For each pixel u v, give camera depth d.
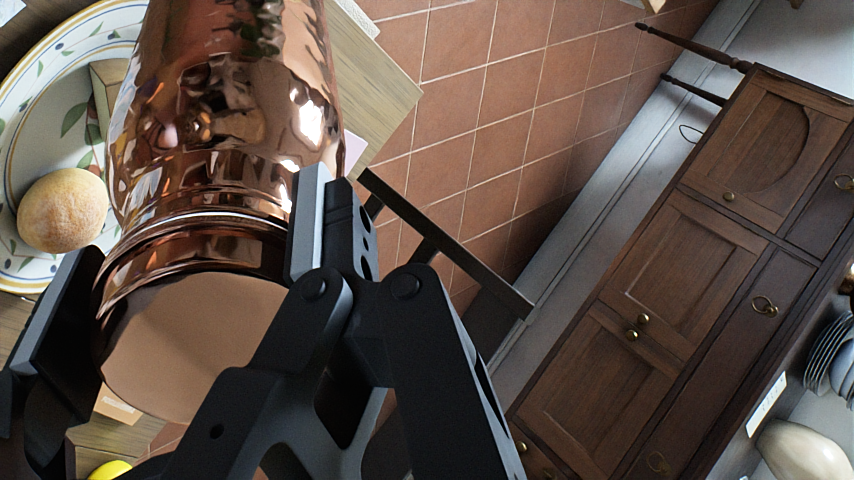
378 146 1.029
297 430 0.116
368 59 0.958
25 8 0.674
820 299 2.015
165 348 0.161
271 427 0.111
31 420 0.150
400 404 0.106
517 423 2.275
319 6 0.286
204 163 0.183
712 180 2.361
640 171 2.992
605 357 2.251
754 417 2.012
